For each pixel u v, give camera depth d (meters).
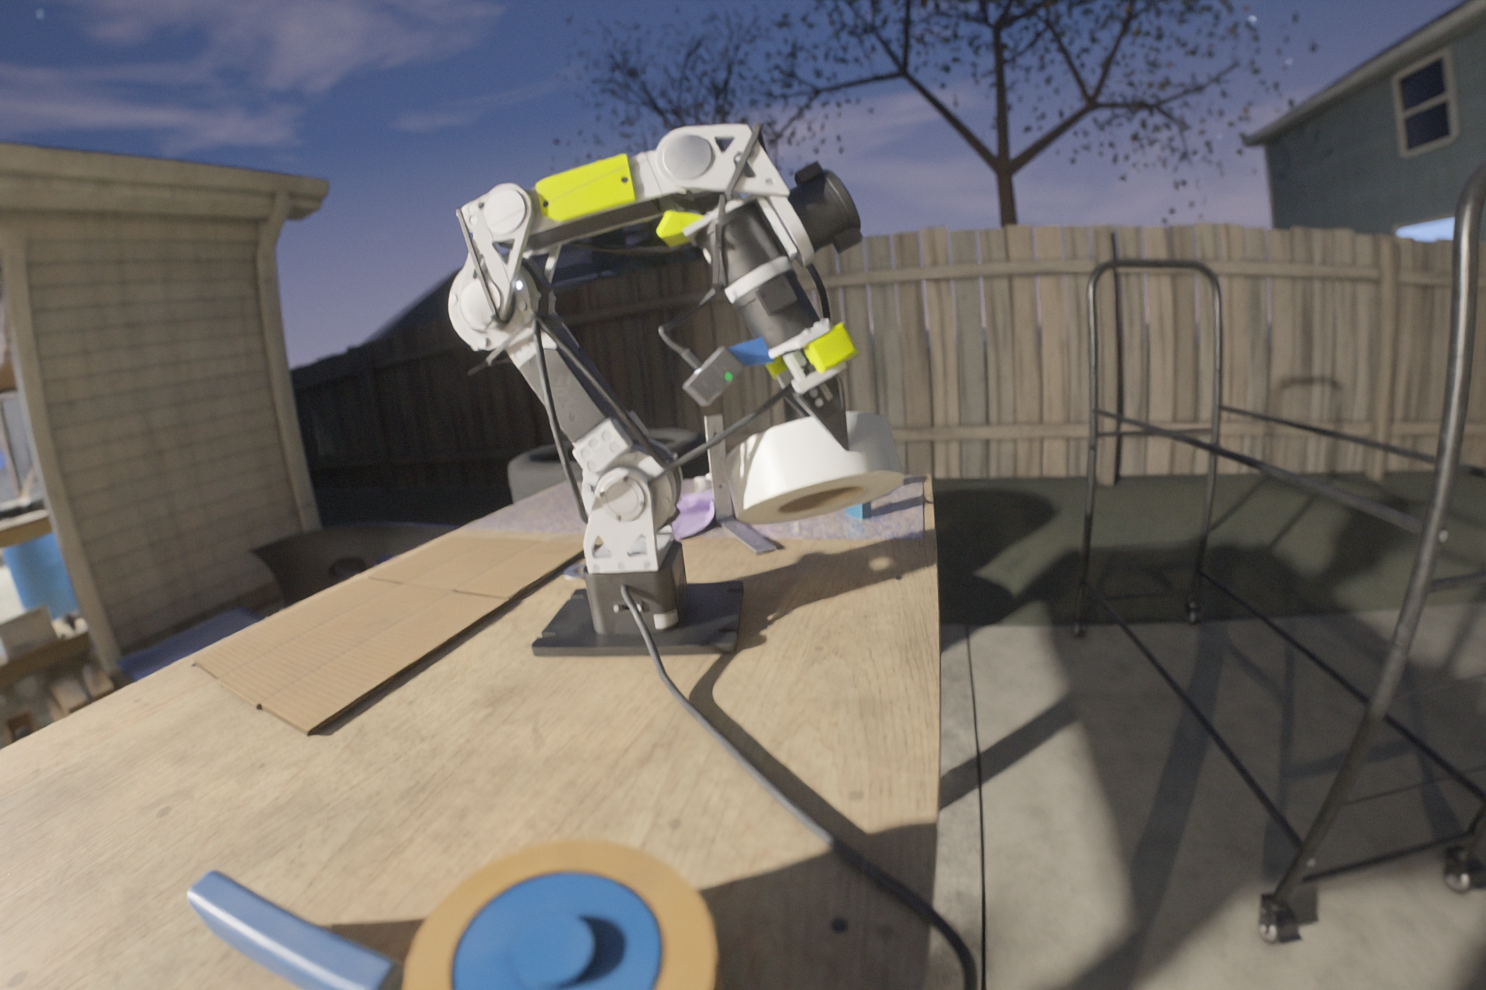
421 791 0.283
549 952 0.137
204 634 1.946
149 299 1.902
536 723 0.355
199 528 2.236
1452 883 0.433
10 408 4.489
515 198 0.379
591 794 0.285
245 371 2.483
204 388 2.253
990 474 3.748
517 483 1.490
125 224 1.718
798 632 0.453
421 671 0.429
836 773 0.285
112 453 1.781
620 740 0.333
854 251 3.676
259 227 2.453
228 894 0.148
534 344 0.420
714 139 0.362
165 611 2.013
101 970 0.122
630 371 4.507
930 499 0.777
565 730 0.346
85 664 1.810
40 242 1.350
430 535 2.492
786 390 0.435
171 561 2.071
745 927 0.194
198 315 2.178
